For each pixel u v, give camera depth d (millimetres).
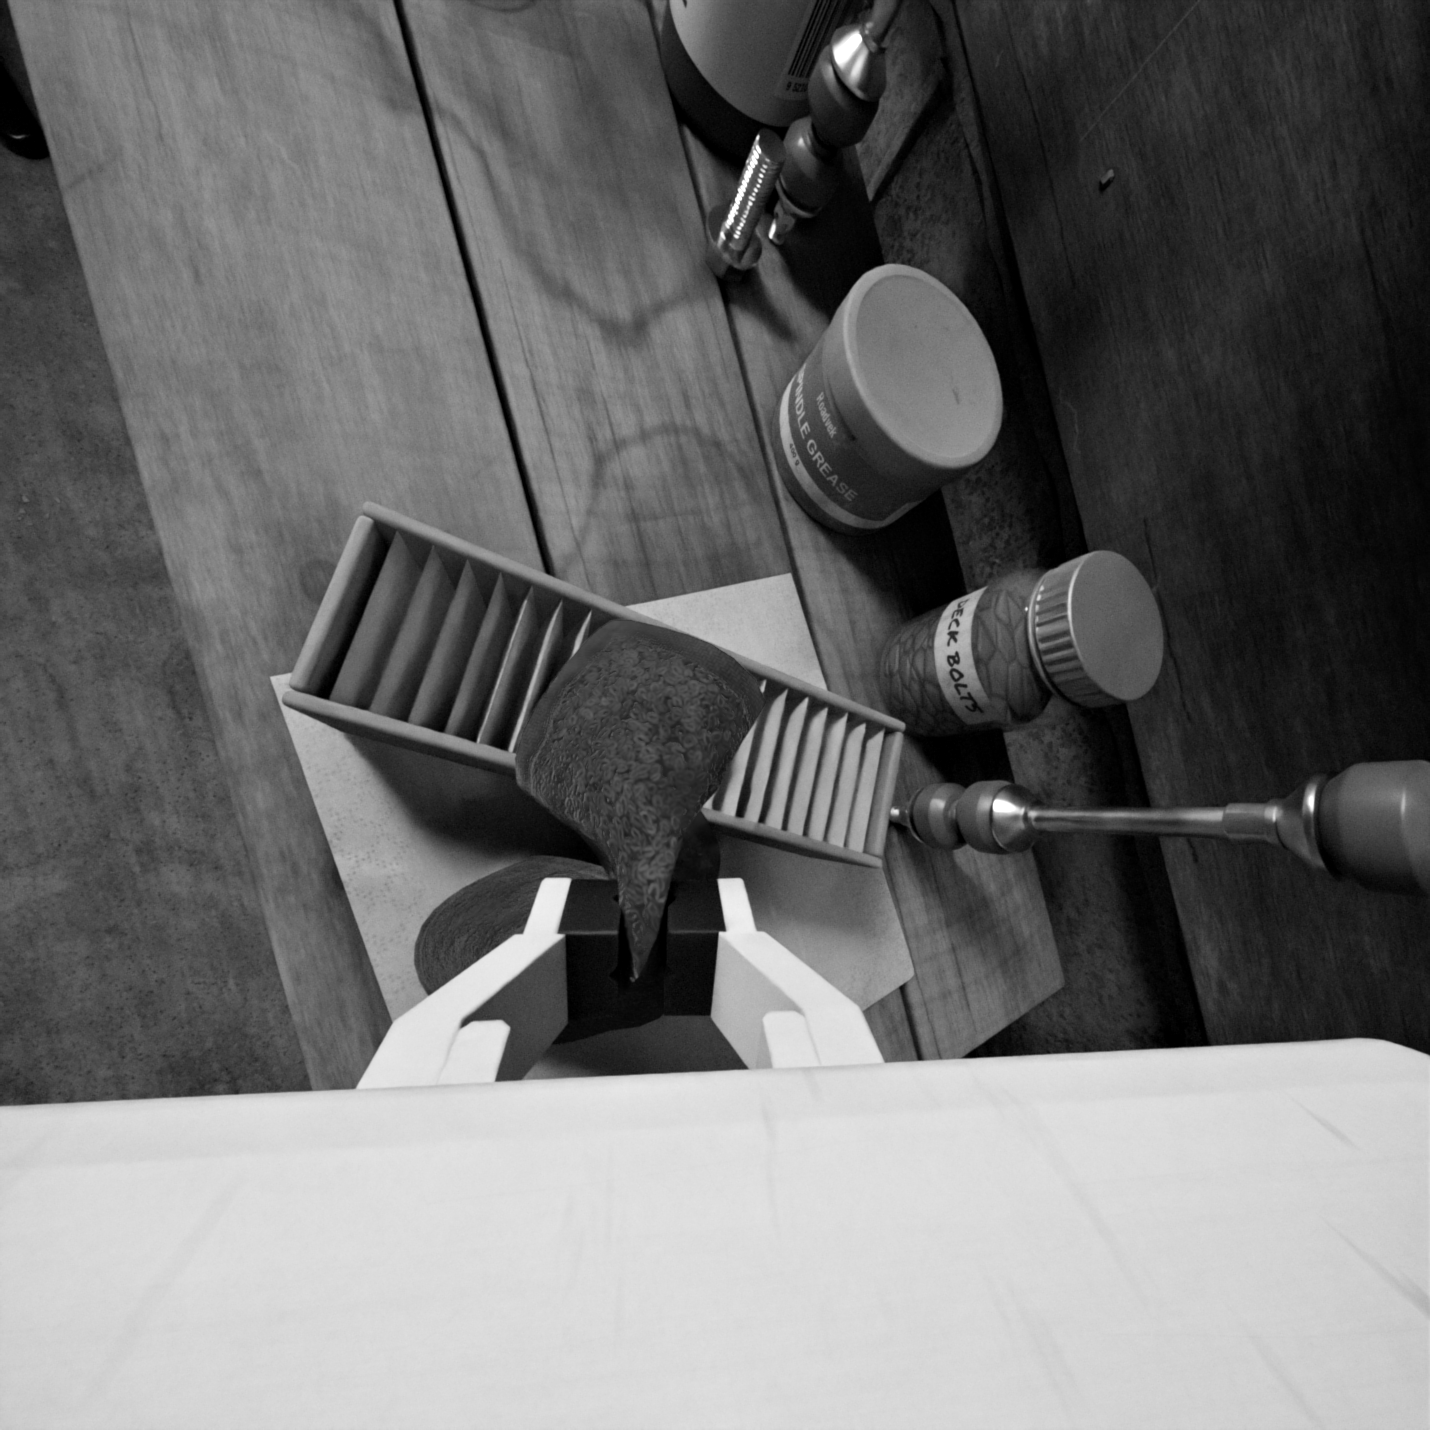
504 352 234
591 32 266
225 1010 805
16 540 758
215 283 194
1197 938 291
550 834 222
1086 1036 428
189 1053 784
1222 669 254
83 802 762
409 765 204
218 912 812
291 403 200
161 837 793
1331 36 185
